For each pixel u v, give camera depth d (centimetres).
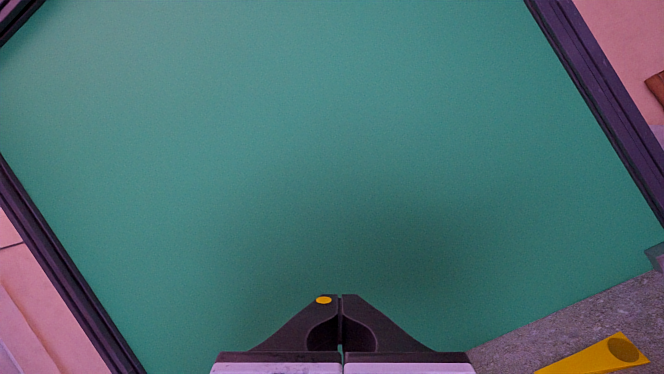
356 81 68.3
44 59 81.3
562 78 61.4
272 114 72.6
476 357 68.9
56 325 143.1
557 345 60.0
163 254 83.1
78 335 147.8
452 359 13.1
